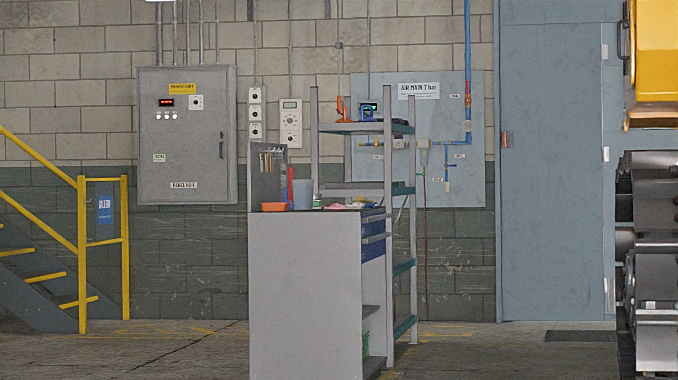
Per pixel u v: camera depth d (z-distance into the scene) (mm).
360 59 10778
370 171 10764
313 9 10833
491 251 10634
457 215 10672
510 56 10445
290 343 7114
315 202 7533
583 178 10370
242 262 10946
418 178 10705
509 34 10445
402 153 10722
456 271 10678
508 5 10443
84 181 10129
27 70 11210
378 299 7926
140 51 11059
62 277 11147
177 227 11027
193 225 11006
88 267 11148
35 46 11197
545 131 10410
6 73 11239
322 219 7080
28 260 11190
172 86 10792
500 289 10457
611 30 10325
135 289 11087
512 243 10459
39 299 10165
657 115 6176
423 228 10715
